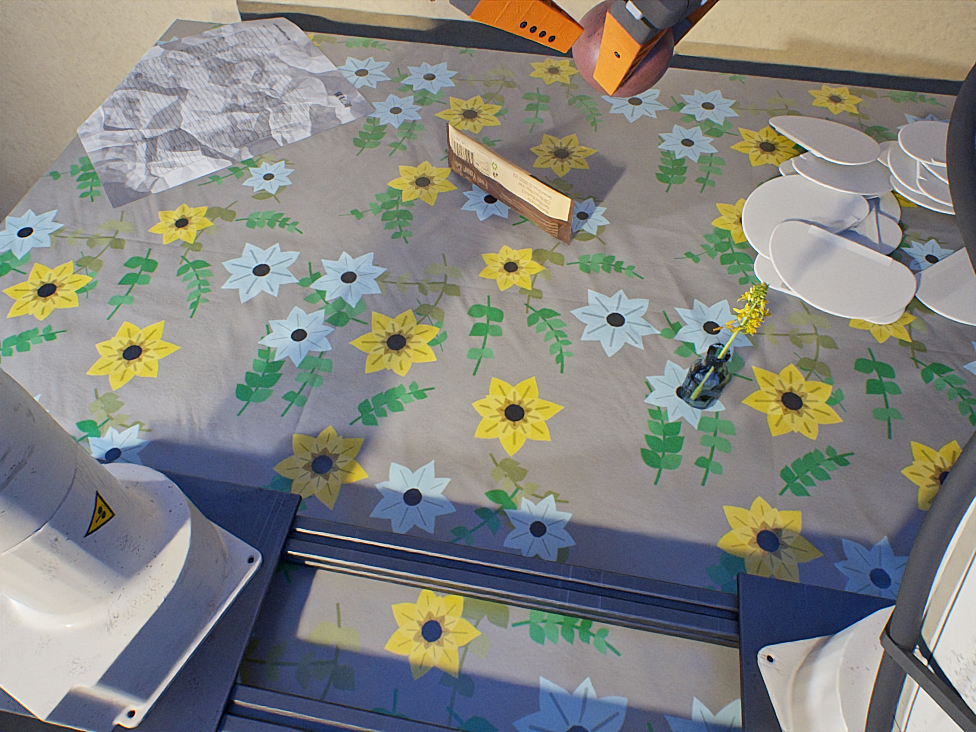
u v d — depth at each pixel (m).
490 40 1.040
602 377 0.619
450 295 0.677
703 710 0.460
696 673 0.473
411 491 0.554
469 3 0.342
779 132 0.829
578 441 0.581
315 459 0.571
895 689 0.184
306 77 0.900
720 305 0.668
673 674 0.473
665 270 0.696
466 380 0.618
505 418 0.594
